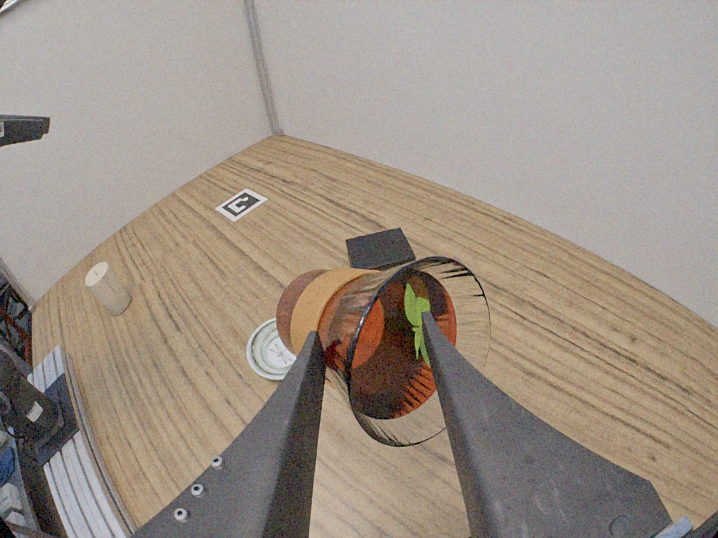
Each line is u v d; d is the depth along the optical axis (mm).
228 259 571
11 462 552
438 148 621
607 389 327
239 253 579
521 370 373
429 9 430
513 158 518
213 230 639
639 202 381
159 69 594
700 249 318
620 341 371
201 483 61
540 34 343
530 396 346
